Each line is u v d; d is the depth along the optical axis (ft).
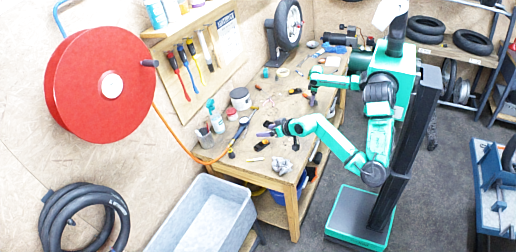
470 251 4.624
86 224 2.823
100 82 2.176
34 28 1.814
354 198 5.628
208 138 4.467
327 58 6.426
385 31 8.719
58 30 2.070
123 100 2.491
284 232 6.104
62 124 2.169
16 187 1.911
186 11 3.274
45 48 1.992
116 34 2.211
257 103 5.400
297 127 2.815
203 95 4.596
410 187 6.358
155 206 4.047
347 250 5.472
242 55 5.498
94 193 2.389
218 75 4.875
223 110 5.400
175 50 3.702
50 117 2.219
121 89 2.416
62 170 2.445
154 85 2.848
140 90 2.674
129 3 2.789
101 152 2.935
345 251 5.464
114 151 3.127
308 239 5.862
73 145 2.545
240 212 4.056
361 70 9.164
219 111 5.272
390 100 2.315
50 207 2.167
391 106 2.359
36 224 2.146
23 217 1.990
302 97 5.326
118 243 2.760
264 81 6.007
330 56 6.496
